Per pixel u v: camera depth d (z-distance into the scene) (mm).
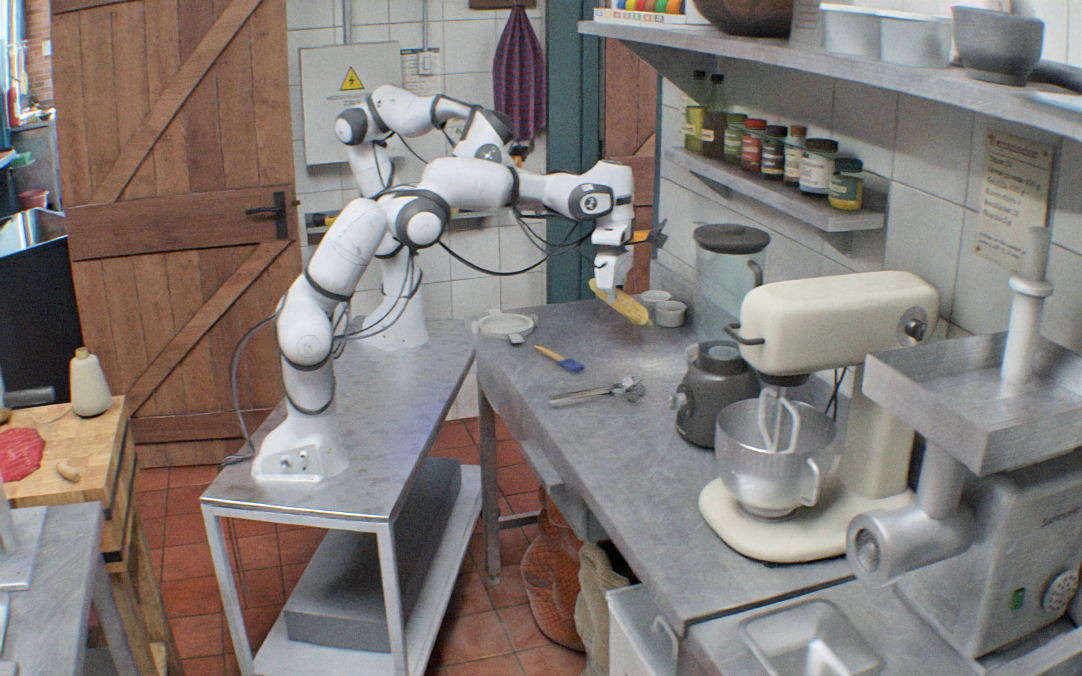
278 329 1855
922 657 1200
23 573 1327
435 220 1823
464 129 2257
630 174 2045
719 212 2249
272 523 3109
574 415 1932
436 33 3250
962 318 1458
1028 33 969
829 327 1356
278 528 3082
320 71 3063
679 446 1804
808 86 1798
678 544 1492
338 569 2342
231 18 2846
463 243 3590
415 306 2648
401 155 3271
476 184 1882
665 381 2089
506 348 2272
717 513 1517
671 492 1644
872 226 1612
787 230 1962
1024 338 1164
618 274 2107
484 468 2637
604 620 2053
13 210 7270
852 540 1149
